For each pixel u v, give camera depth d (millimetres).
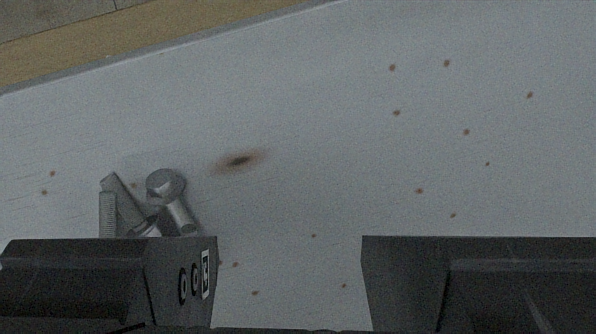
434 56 339
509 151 377
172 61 320
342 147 360
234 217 375
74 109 327
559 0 332
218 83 330
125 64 318
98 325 73
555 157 384
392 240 121
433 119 359
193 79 327
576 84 360
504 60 346
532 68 350
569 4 334
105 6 1056
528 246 78
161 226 371
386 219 391
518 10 332
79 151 339
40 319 75
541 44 344
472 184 386
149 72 322
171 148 346
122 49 921
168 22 910
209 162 353
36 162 339
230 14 916
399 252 113
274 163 359
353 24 323
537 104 363
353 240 396
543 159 384
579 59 351
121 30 907
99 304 82
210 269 162
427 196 386
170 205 345
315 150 359
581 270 76
